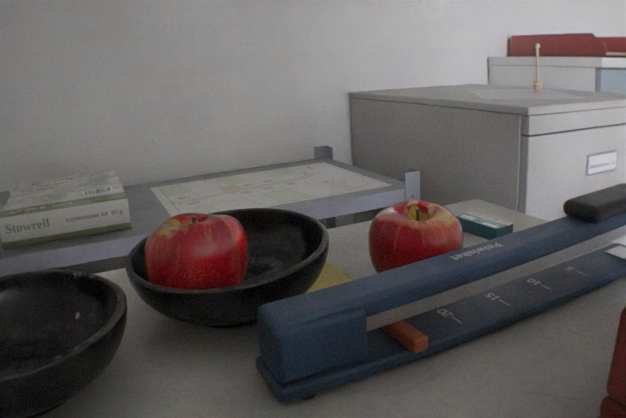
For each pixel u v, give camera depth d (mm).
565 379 309
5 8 993
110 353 307
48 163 1101
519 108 822
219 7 1179
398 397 313
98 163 1146
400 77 1412
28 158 1081
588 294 419
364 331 327
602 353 330
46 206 801
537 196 854
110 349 306
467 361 344
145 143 1180
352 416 298
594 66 1165
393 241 434
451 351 359
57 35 1050
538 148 832
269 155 1309
